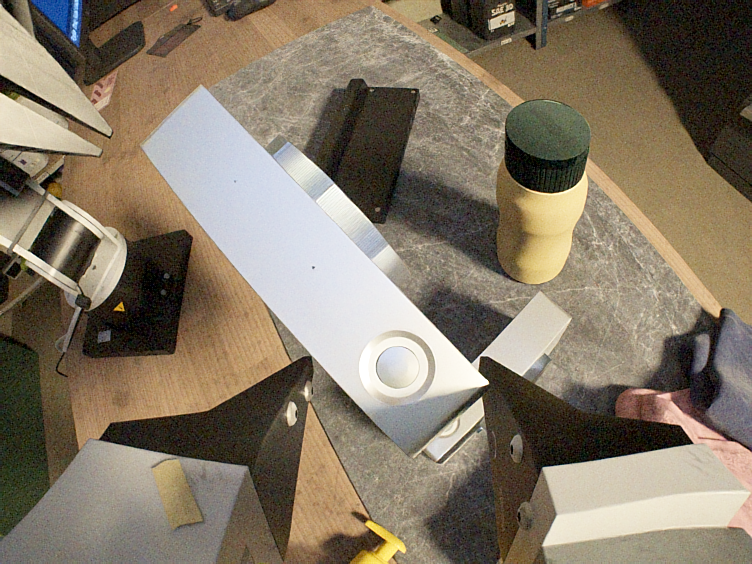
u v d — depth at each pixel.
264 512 0.075
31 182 0.276
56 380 1.569
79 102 0.105
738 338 0.272
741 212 1.224
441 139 0.444
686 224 1.261
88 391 0.409
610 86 1.607
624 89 1.585
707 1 1.750
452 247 0.385
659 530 0.059
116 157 0.591
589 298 0.336
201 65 0.650
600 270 0.344
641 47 1.690
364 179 0.422
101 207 0.543
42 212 0.287
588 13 1.716
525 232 0.282
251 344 0.390
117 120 0.649
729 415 0.227
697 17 1.713
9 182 0.263
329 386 0.354
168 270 0.433
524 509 0.070
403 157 0.437
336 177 0.429
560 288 0.346
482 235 0.384
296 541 0.303
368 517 0.302
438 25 1.798
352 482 0.315
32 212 0.278
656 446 0.069
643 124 1.483
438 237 0.393
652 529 0.060
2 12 0.087
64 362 1.601
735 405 0.227
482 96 0.462
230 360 0.387
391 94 0.471
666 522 0.059
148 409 0.383
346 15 0.615
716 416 0.230
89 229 0.318
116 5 0.945
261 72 0.581
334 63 0.548
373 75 0.517
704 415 0.237
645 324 0.314
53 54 1.152
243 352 0.388
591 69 1.674
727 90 1.471
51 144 0.103
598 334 0.322
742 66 1.512
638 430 0.074
